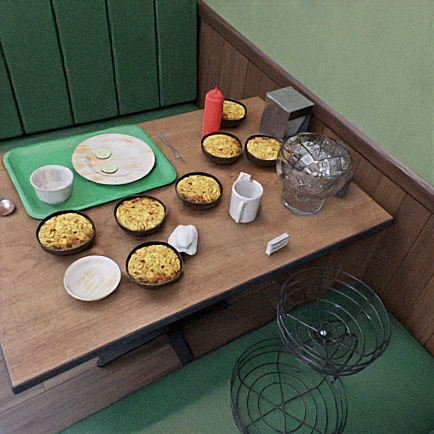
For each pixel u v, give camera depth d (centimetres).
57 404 161.8
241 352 131.8
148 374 172.0
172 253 110.8
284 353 132.9
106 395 165.3
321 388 126.9
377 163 137.5
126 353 174.4
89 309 103.7
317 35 145.4
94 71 186.5
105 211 125.0
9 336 97.6
